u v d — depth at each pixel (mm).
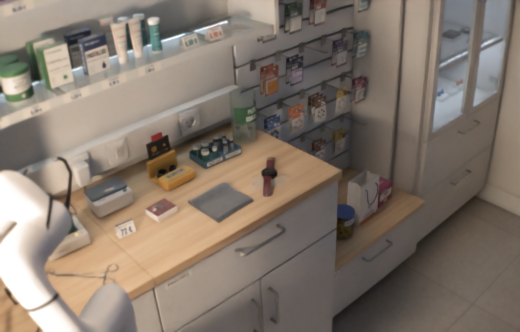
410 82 2290
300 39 2148
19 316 1247
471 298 2446
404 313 2400
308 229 1761
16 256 838
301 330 1974
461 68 2844
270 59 2078
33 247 861
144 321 1409
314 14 2001
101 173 1757
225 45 1608
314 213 1751
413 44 2202
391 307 2436
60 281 1352
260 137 1950
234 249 1549
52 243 904
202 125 1919
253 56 2014
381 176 2566
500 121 2837
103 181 1749
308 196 1671
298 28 1969
